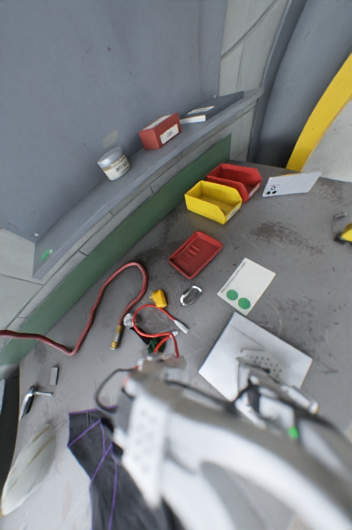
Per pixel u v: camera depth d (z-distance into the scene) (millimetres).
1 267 303
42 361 442
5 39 145
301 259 283
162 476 60
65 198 304
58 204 302
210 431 63
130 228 465
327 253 263
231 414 71
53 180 264
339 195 304
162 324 344
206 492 53
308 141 373
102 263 482
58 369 398
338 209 291
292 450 51
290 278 276
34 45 153
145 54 211
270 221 356
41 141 209
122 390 98
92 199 285
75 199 321
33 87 166
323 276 250
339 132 652
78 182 300
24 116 177
